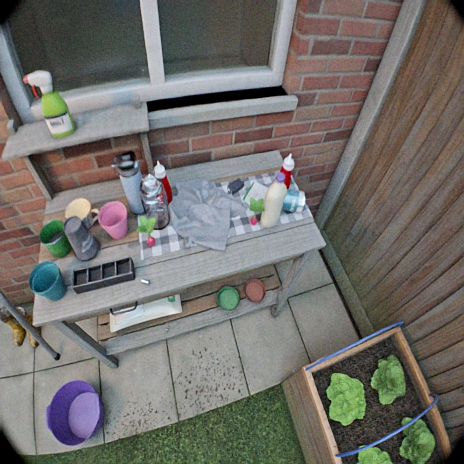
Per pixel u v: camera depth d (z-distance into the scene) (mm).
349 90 1273
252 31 2121
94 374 1503
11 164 974
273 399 1521
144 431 1375
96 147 1070
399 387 1160
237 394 1523
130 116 926
